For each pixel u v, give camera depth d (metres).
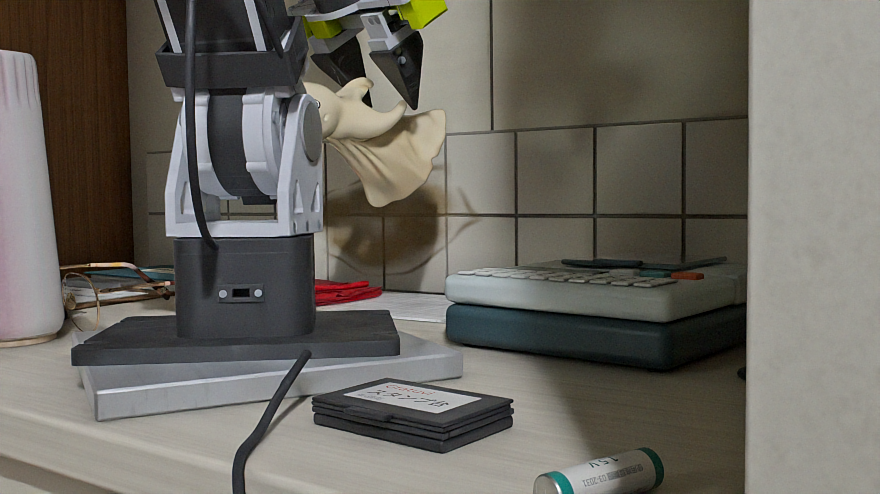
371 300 0.826
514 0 0.815
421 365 0.473
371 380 0.460
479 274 0.570
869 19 0.143
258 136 0.489
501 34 0.825
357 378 0.456
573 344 0.519
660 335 0.482
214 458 0.343
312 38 0.697
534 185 0.804
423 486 0.307
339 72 0.702
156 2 0.473
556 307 0.526
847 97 0.146
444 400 0.378
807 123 0.150
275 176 0.503
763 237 0.156
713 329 0.523
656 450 0.346
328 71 0.712
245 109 0.491
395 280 0.906
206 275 0.484
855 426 0.148
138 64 1.152
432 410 0.361
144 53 1.143
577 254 0.782
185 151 0.501
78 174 1.104
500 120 0.832
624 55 0.755
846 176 0.147
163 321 0.556
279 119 0.496
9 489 0.455
